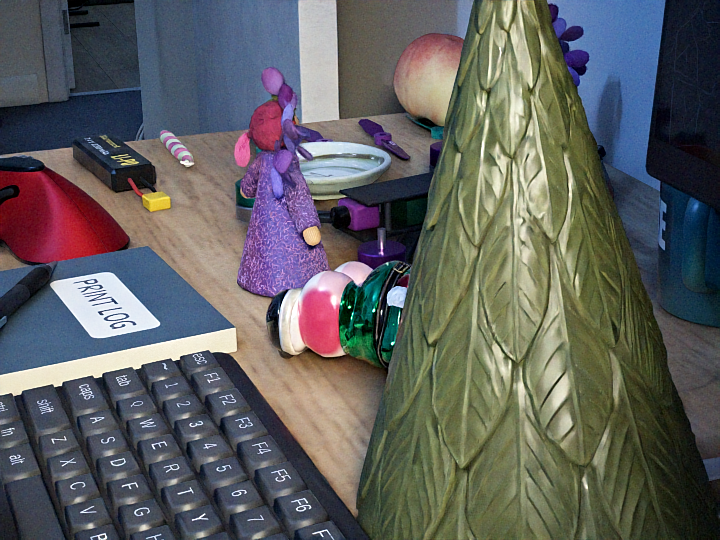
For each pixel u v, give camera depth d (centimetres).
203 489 55.9
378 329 67.9
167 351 71.3
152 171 100.7
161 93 283.6
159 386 63.7
